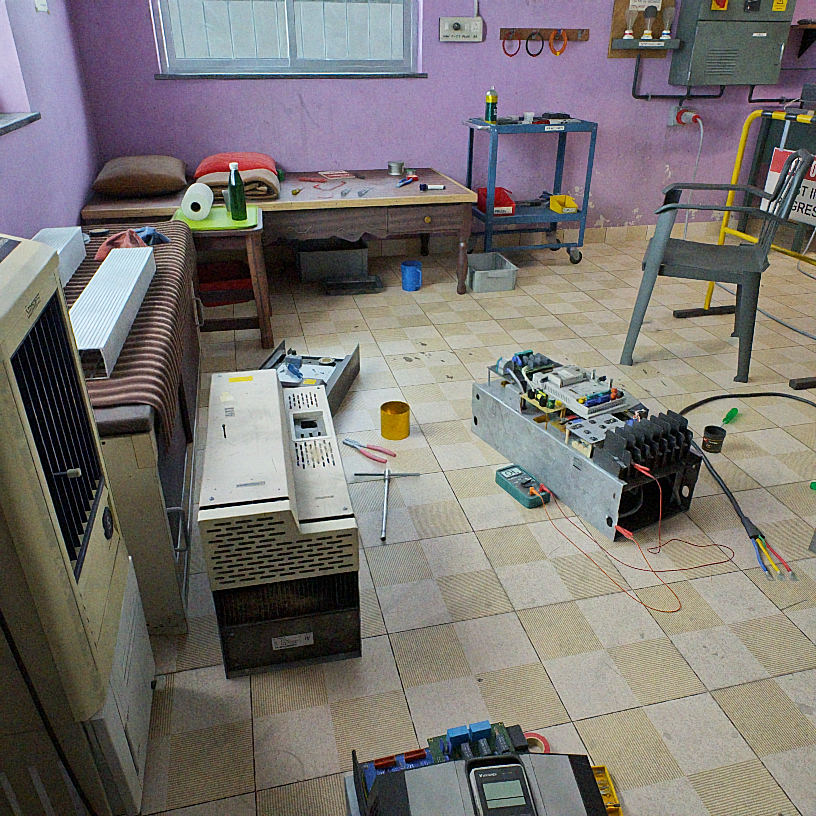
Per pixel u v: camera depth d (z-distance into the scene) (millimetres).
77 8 3335
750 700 1387
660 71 4150
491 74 3928
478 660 1473
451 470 2129
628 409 2064
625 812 1183
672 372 2773
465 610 1603
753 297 2569
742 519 1888
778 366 2830
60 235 2064
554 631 1547
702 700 1386
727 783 1230
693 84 4026
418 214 3352
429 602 1625
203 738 1305
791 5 3947
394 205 3316
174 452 1854
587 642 1519
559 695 1395
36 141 2494
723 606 1618
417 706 1370
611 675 1440
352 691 1401
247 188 3180
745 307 2591
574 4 3860
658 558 1769
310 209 3231
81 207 3088
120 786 1056
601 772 1240
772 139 4405
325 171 3937
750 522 1866
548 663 1467
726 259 2716
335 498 1395
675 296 3612
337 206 3229
